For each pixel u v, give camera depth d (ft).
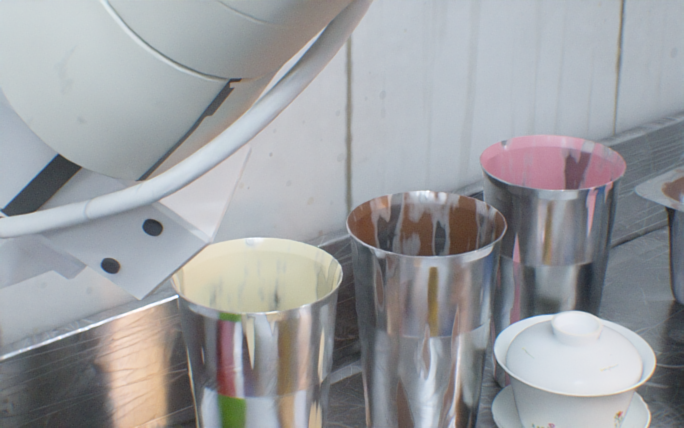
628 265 4.602
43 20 1.389
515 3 4.170
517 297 3.811
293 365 3.182
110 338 3.582
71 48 1.377
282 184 3.844
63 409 3.559
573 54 4.385
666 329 4.251
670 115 4.741
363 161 3.995
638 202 4.705
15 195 1.601
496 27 4.152
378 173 4.042
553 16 4.282
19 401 3.472
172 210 1.563
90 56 1.371
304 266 3.386
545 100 4.369
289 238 3.915
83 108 1.407
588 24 4.386
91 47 1.366
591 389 3.486
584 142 3.921
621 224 4.685
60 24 1.376
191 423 3.791
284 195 3.859
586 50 4.415
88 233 1.614
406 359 3.458
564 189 3.978
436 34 4.018
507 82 4.246
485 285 3.432
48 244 1.666
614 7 4.435
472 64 4.138
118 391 3.646
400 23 3.926
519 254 3.753
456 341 3.446
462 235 3.630
